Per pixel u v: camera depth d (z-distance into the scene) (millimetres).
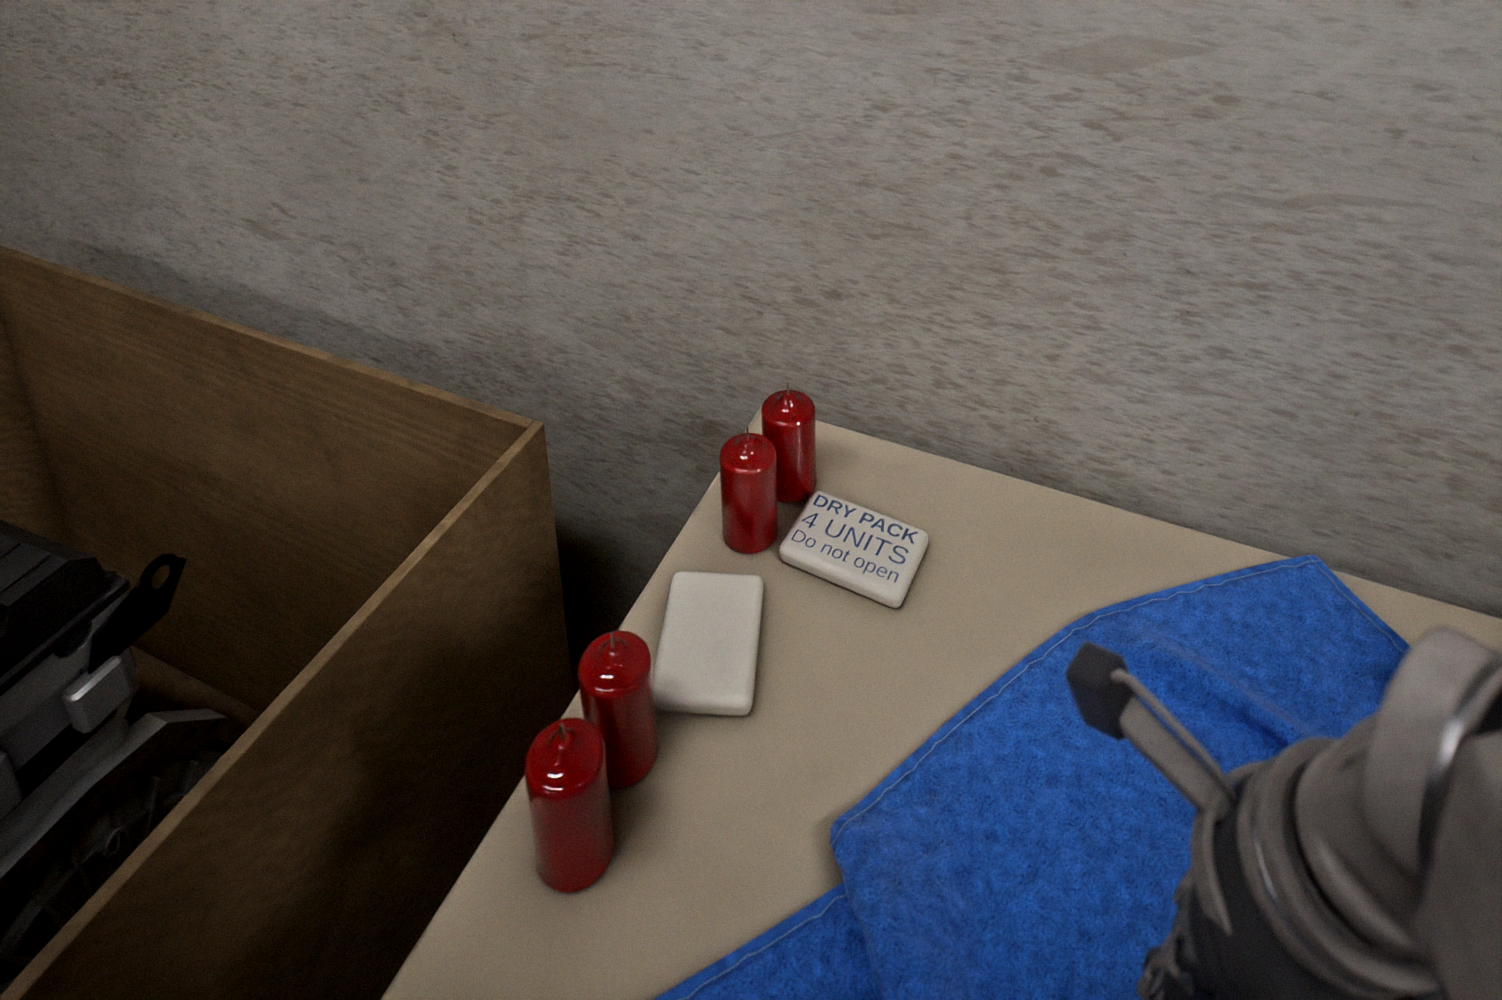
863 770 681
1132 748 688
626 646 667
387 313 1308
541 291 1180
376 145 1219
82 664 893
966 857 622
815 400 1063
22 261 1301
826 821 651
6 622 840
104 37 1374
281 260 1366
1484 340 776
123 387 1295
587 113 1070
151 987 650
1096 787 664
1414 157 757
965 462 1009
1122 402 918
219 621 1383
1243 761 679
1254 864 310
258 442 1205
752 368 1085
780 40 947
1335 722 702
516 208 1155
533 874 624
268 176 1322
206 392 1218
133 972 636
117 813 917
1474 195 748
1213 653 754
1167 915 596
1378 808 250
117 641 916
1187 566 832
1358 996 293
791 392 893
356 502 1159
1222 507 909
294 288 1373
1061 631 773
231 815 694
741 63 973
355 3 1160
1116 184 857
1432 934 208
